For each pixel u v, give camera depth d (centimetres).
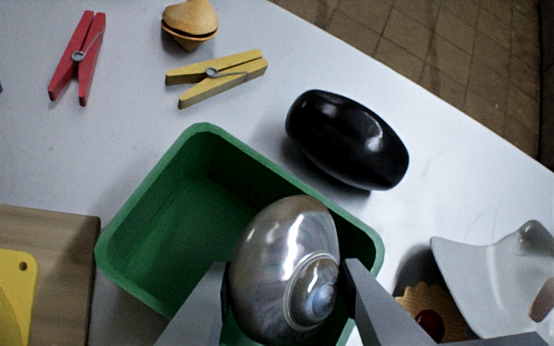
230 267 20.2
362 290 18.8
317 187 31.0
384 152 28.1
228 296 20.3
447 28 183.2
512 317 28.6
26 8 30.4
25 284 21.7
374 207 31.6
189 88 31.4
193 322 16.4
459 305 25.2
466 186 35.0
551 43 191.7
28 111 27.2
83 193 26.1
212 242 27.1
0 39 28.7
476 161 36.5
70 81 29.0
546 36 199.3
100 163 27.2
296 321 20.0
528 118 174.9
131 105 29.6
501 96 175.0
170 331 15.7
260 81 33.4
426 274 30.5
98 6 32.3
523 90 182.1
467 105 165.7
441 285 30.4
